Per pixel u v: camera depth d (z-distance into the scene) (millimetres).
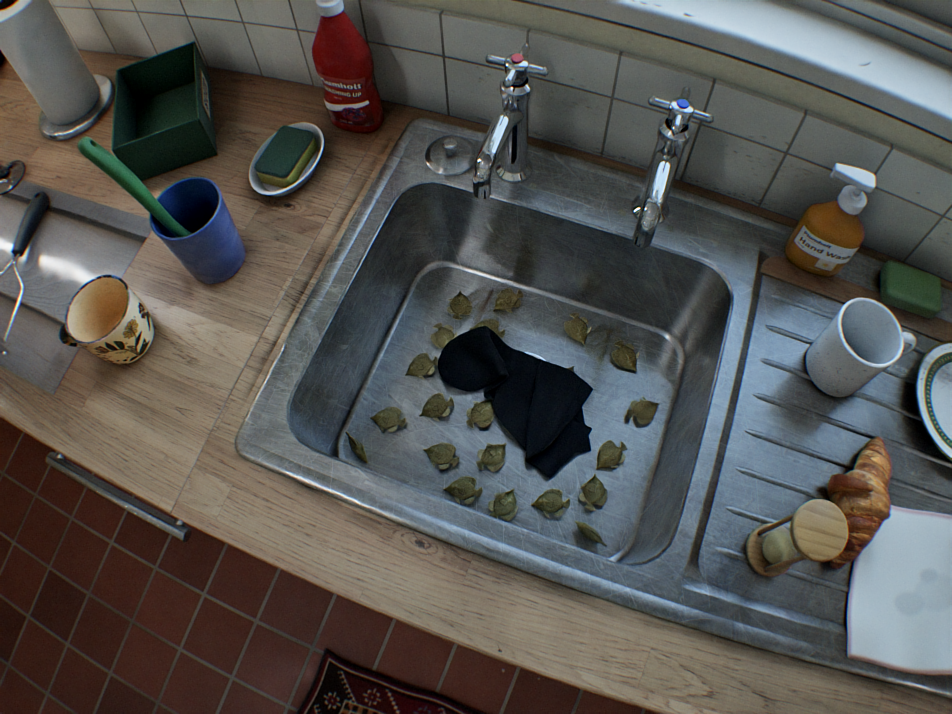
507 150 783
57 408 722
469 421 872
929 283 717
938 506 639
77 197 857
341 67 763
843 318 678
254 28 845
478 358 898
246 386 726
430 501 665
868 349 689
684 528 643
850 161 673
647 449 855
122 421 712
